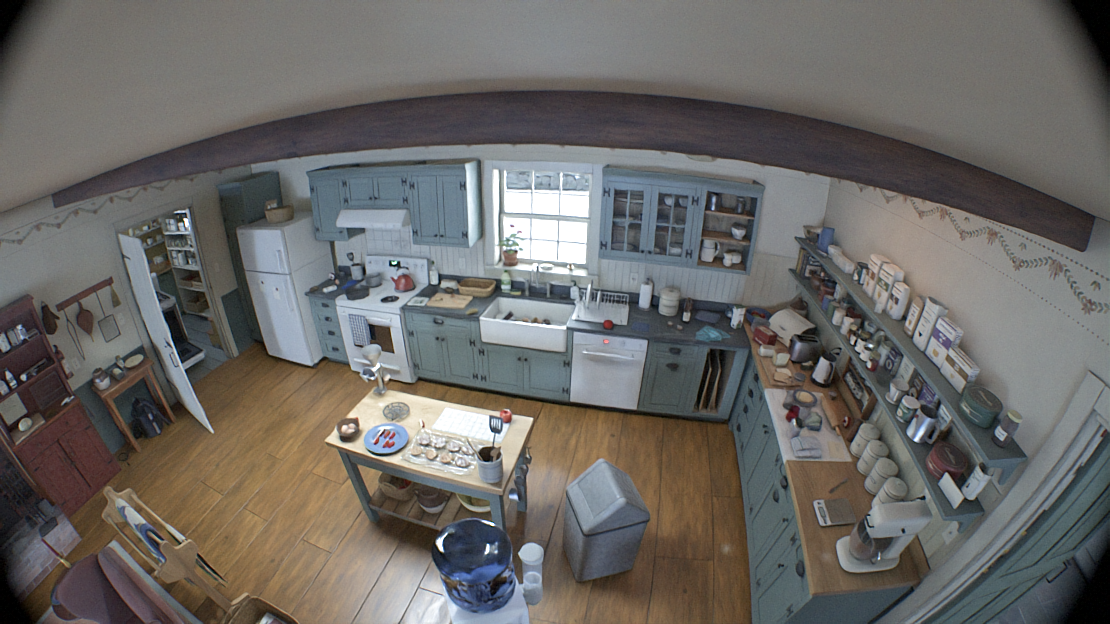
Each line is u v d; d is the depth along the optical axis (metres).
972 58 0.111
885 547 1.234
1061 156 0.192
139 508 2.097
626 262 3.749
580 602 2.092
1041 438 0.725
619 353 3.473
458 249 4.065
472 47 0.332
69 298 2.090
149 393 3.065
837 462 1.929
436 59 0.389
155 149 0.949
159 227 4.843
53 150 0.271
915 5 0.090
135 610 0.835
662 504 2.812
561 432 3.573
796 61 0.257
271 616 1.679
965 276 1.314
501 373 3.858
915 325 1.572
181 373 2.823
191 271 5.353
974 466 1.053
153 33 0.109
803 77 0.317
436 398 3.957
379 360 4.046
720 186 2.969
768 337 3.056
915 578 1.134
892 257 2.023
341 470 2.990
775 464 2.231
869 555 1.214
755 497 2.428
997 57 0.094
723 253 3.318
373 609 1.928
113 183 1.433
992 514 0.850
